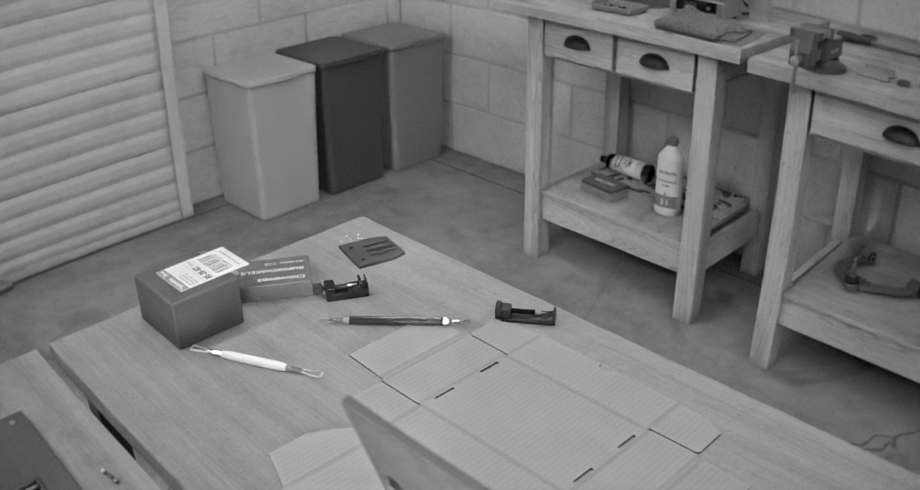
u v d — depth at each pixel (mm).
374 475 993
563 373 1164
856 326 2276
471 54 3822
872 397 2388
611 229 2891
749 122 2960
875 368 2513
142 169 3313
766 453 1011
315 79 3468
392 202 3607
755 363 2553
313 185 3578
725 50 2279
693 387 1133
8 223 2985
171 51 3223
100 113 3121
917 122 1956
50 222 3104
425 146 3951
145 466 2191
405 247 1494
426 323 1266
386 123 3807
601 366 1181
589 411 1091
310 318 1299
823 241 2899
